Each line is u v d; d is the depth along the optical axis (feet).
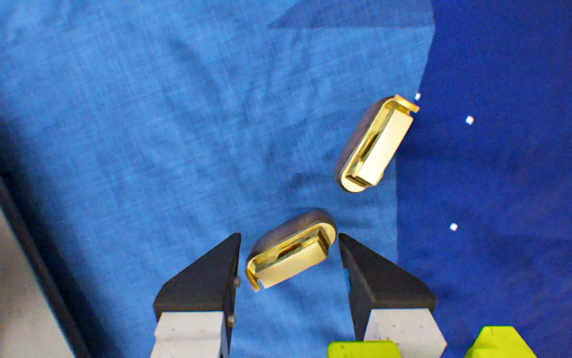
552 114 0.576
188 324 0.337
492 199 0.604
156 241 0.631
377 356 0.296
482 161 0.593
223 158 0.602
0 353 0.581
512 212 0.607
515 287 0.632
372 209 0.612
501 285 0.632
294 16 0.558
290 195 0.611
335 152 0.595
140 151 0.603
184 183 0.611
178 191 0.614
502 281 0.630
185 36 0.567
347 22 0.558
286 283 0.640
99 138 0.600
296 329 0.657
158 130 0.595
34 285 0.558
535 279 0.628
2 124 0.600
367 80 0.573
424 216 0.612
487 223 0.612
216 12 0.560
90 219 0.627
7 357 0.583
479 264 0.626
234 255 0.460
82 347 0.656
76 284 0.650
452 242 0.619
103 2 0.561
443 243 0.620
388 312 0.363
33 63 0.580
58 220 0.628
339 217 0.616
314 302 0.646
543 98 0.572
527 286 0.631
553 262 0.622
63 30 0.570
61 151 0.606
